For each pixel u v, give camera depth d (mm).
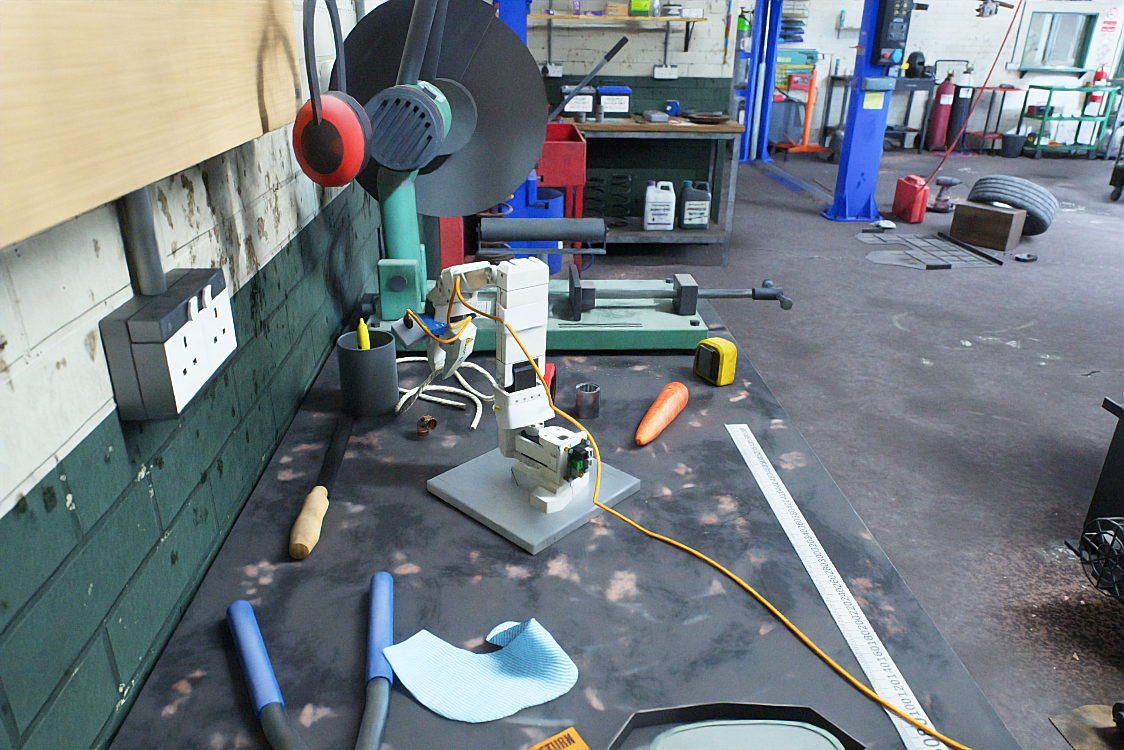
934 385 3443
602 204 5482
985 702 652
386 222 1288
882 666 685
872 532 2421
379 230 1372
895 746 610
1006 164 9389
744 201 7070
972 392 3383
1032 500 2605
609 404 1155
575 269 1398
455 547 832
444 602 753
